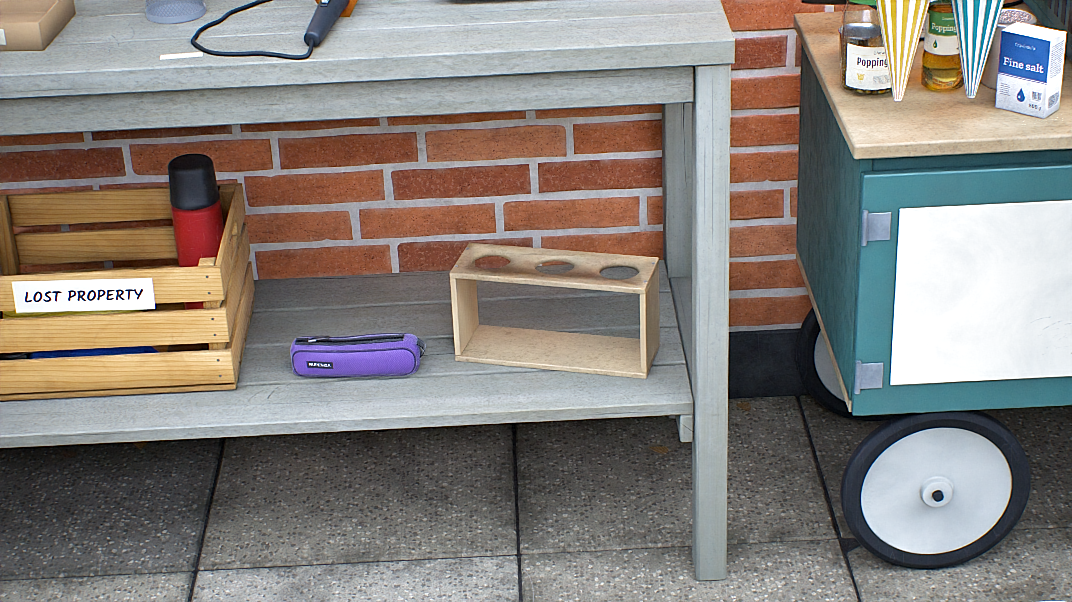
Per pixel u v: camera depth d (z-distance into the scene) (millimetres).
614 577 2888
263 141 3099
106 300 2748
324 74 2469
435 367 2872
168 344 2785
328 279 3147
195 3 2668
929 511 2827
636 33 2499
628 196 3167
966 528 2846
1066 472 3093
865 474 2787
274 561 2961
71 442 2754
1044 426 3220
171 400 2815
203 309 2767
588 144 3119
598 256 2844
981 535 2848
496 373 2857
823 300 2884
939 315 2616
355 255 3200
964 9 2463
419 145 3114
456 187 3148
